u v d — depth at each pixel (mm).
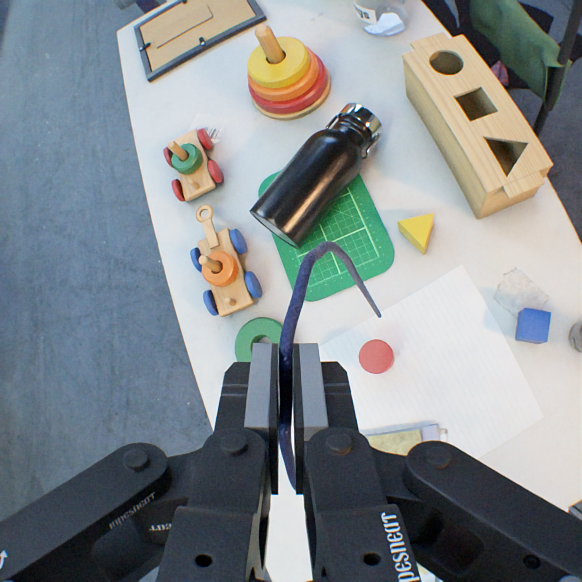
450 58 510
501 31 862
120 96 1854
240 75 653
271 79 545
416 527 79
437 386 497
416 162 555
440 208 536
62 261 1749
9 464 1655
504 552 60
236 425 97
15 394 1704
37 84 2097
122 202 1714
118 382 1567
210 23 687
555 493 430
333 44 623
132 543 79
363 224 554
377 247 544
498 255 507
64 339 1671
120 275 1649
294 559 496
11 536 56
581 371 452
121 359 1580
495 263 506
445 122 463
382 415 507
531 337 447
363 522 61
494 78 454
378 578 51
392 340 521
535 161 425
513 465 454
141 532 78
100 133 1836
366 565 53
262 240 588
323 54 623
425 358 507
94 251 1707
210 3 700
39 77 2109
